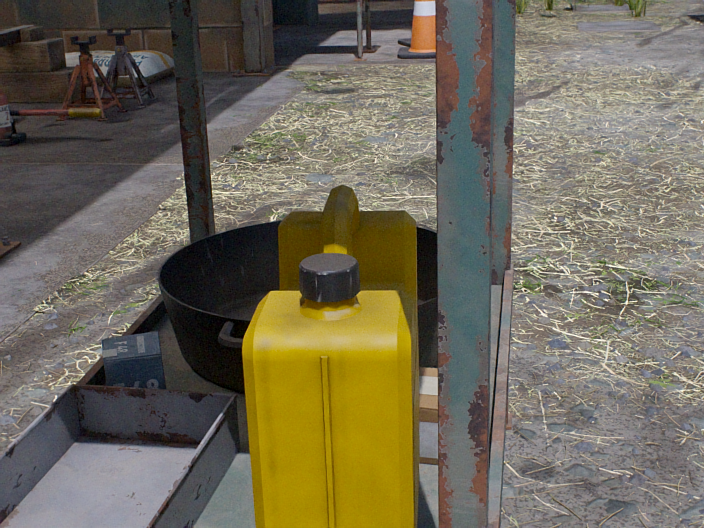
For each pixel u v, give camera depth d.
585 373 1.640
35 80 4.066
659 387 1.578
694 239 2.253
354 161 3.027
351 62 4.854
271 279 1.386
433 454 0.961
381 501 0.721
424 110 3.725
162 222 2.501
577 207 2.511
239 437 1.000
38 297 2.026
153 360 1.046
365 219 0.847
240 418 1.065
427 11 4.895
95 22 4.746
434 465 0.965
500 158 1.348
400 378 0.690
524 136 3.271
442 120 0.553
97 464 0.980
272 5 6.212
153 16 4.691
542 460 1.392
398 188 2.728
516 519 1.262
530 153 3.053
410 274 0.851
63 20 4.767
